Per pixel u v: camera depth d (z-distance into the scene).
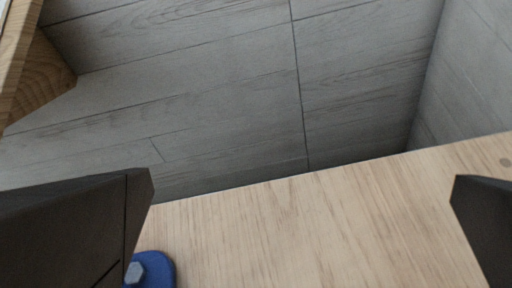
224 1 0.710
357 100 0.982
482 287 0.268
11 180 1.092
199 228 0.342
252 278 0.306
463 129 0.812
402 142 1.166
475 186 0.094
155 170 1.135
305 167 1.218
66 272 0.076
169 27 0.742
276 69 0.862
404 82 0.947
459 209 0.103
